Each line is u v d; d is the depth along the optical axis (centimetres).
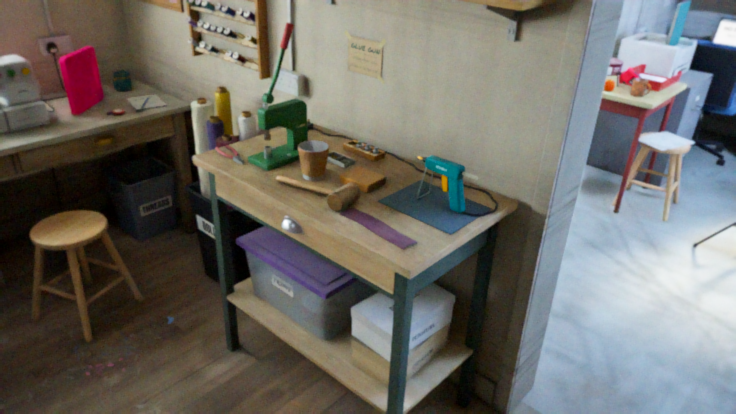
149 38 312.1
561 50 160.7
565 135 167.6
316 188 180.2
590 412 225.4
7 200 309.9
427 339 196.9
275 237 224.1
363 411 221.5
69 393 224.9
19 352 243.5
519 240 191.5
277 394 227.4
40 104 257.9
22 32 288.0
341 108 228.5
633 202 383.9
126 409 218.9
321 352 206.0
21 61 250.6
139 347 248.1
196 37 276.6
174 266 301.2
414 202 180.1
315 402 224.5
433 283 205.8
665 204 359.9
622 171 418.9
